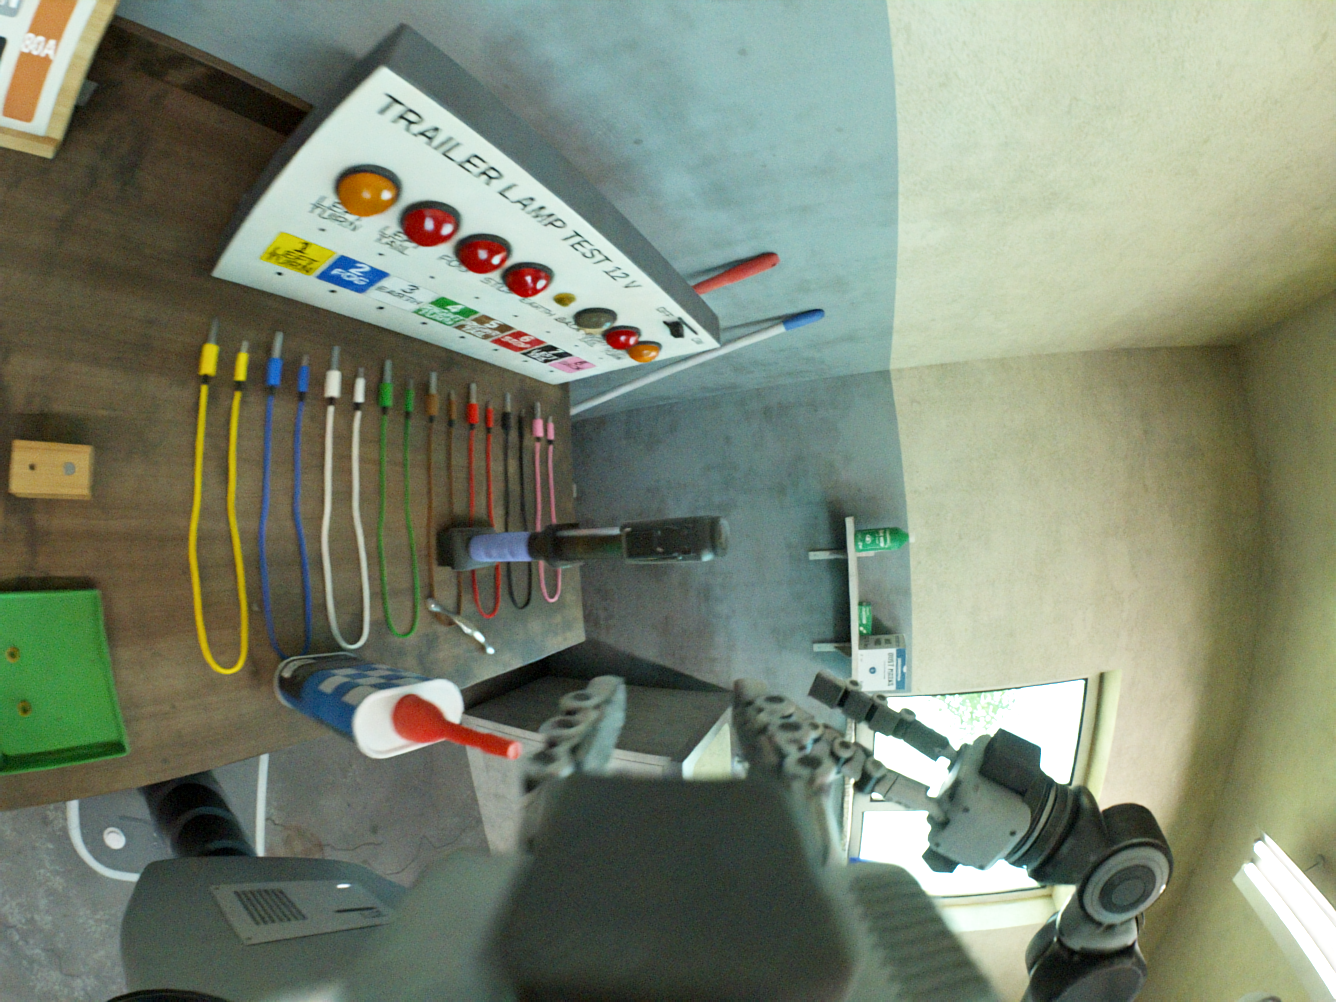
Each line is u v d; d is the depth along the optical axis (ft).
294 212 0.800
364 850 3.291
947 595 4.537
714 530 1.349
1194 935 1.743
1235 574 2.950
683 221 2.169
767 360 4.477
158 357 0.767
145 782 0.564
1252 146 0.670
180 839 0.948
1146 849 0.429
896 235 2.264
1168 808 2.965
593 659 6.232
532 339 1.894
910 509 4.742
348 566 1.369
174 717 0.714
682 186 1.884
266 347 1.107
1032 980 0.485
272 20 0.579
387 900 1.060
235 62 0.644
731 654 5.476
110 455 0.643
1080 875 0.502
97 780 0.429
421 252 1.132
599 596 6.216
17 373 0.350
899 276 2.750
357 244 1.013
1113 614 3.707
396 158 0.751
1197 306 2.375
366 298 1.306
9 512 0.345
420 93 0.599
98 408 0.603
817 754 0.397
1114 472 3.780
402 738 0.940
